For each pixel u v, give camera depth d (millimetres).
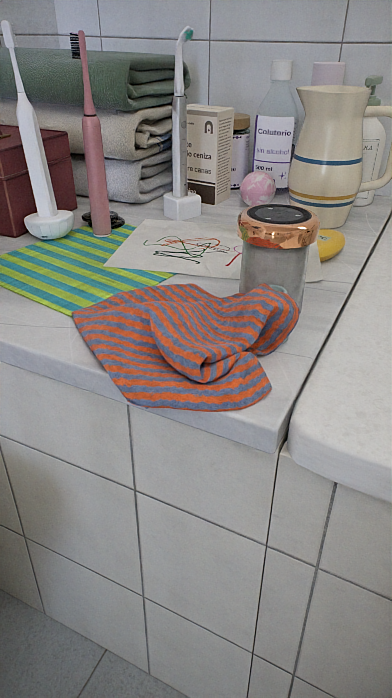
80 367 455
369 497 391
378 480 366
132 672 751
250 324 438
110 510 575
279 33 888
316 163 716
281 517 449
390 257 680
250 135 995
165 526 541
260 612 538
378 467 360
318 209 749
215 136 813
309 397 418
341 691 540
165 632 661
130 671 752
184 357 408
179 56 702
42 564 732
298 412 402
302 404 410
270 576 499
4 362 505
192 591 581
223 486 465
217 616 582
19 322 519
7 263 642
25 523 691
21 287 584
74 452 550
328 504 415
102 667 756
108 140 809
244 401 402
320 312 546
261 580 511
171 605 619
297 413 401
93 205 703
